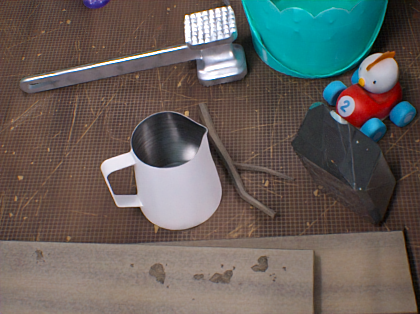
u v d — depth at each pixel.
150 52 0.917
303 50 0.887
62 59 0.993
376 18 0.893
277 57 0.920
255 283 0.709
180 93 0.935
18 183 0.866
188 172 0.741
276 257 0.725
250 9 0.895
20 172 0.877
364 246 0.749
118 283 0.722
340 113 0.859
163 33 1.008
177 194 0.759
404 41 0.958
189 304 0.701
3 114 0.938
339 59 0.905
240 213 0.813
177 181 0.744
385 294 0.714
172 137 0.819
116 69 0.933
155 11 1.038
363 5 0.838
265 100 0.915
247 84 0.934
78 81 0.945
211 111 0.911
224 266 0.723
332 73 0.915
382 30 0.975
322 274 0.733
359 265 0.736
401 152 0.846
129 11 1.043
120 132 0.902
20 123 0.926
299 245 0.756
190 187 0.758
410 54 0.943
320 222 0.797
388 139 0.860
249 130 0.887
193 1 1.045
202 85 0.940
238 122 0.896
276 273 0.714
